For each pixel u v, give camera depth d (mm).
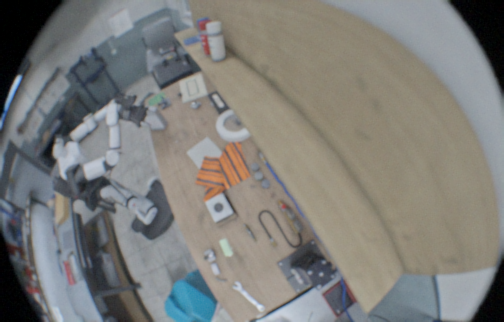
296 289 727
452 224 139
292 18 277
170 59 1611
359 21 158
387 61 169
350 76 265
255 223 880
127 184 1908
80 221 954
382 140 275
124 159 2066
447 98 97
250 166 1009
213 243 836
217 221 803
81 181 504
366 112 280
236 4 388
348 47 221
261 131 478
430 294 199
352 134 352
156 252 1586
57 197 807
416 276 277
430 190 191
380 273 313
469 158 87
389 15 111
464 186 106
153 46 1700
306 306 727
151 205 1480
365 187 388
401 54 135
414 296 277
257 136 471
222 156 1017
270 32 378
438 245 177
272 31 368
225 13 485
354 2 146
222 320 1307
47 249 501
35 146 1241
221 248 827
